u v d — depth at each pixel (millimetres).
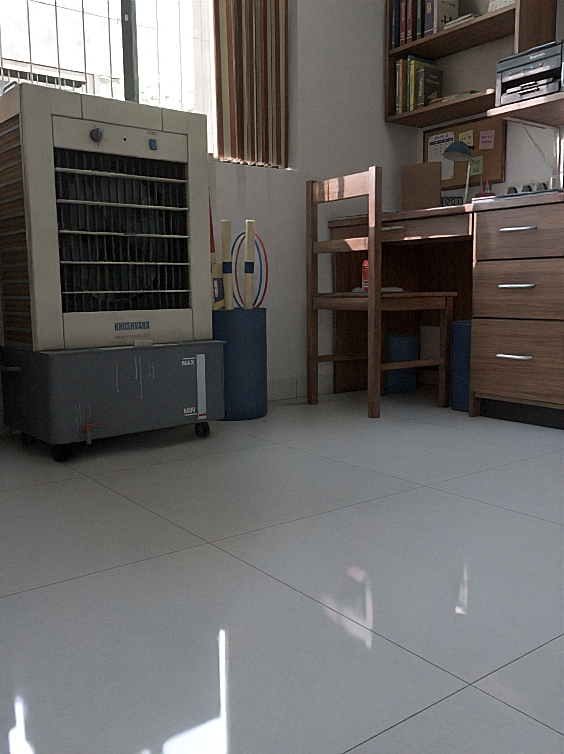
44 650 930
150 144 2038
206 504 1548
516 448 2041
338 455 1981
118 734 753
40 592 1108
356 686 838
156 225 2135
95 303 2048
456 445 2088
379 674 863
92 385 1916
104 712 792
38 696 825
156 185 2119
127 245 2081
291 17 2858
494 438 2177
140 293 2201
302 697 817
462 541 1307
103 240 2034
